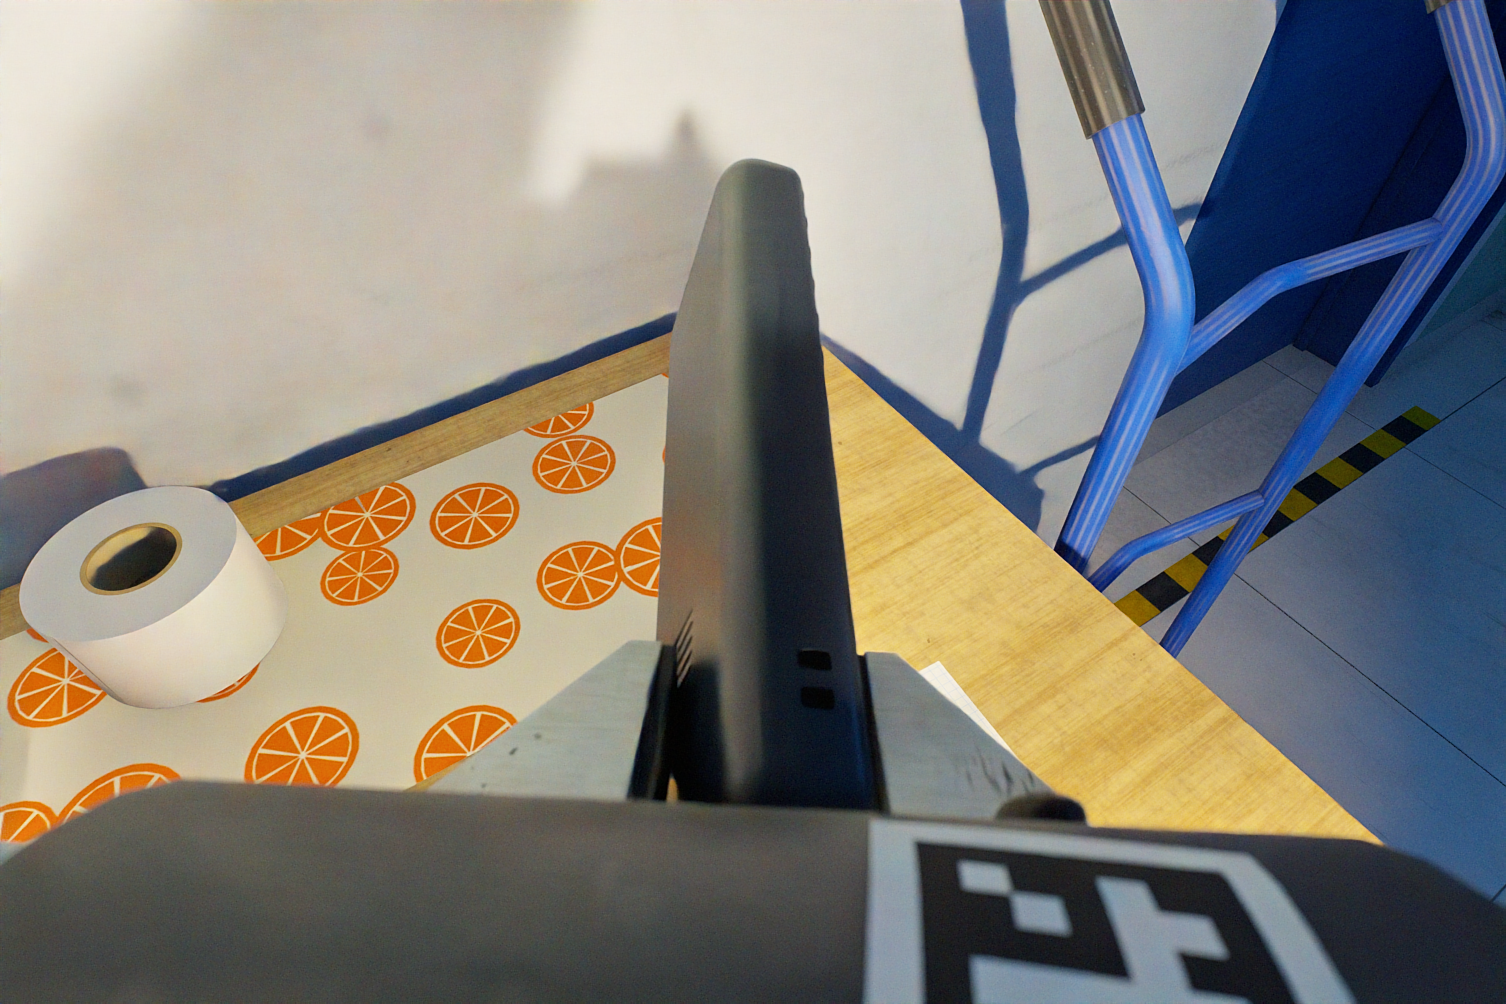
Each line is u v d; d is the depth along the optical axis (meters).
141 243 0.440
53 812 0.396
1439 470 1.812
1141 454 1.847
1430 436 1.881
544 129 0.519
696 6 0.522
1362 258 0.617
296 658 0.451
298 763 0.412
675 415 0.160
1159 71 0.811
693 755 0.100
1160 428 1.900
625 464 0.544
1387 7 1.346
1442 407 1.943
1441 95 1.640
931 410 0.972
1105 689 0.439
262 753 0.416
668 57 0.533
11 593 0.480
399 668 0.447
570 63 0.502
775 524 0.102
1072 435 1.229
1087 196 0.875
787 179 0.153
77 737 0.421
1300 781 0.406
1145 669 0.446
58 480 0.492
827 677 0.091
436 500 0.524
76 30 0.375
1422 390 1.982
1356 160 1.635
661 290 0.647
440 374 0.587
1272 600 1.593
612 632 0.461
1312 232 1.734
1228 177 1.407
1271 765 0.411
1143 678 0.443
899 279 0.793
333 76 0.440
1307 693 1.465
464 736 0.421
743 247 0.138
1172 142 0.898
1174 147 0.906
